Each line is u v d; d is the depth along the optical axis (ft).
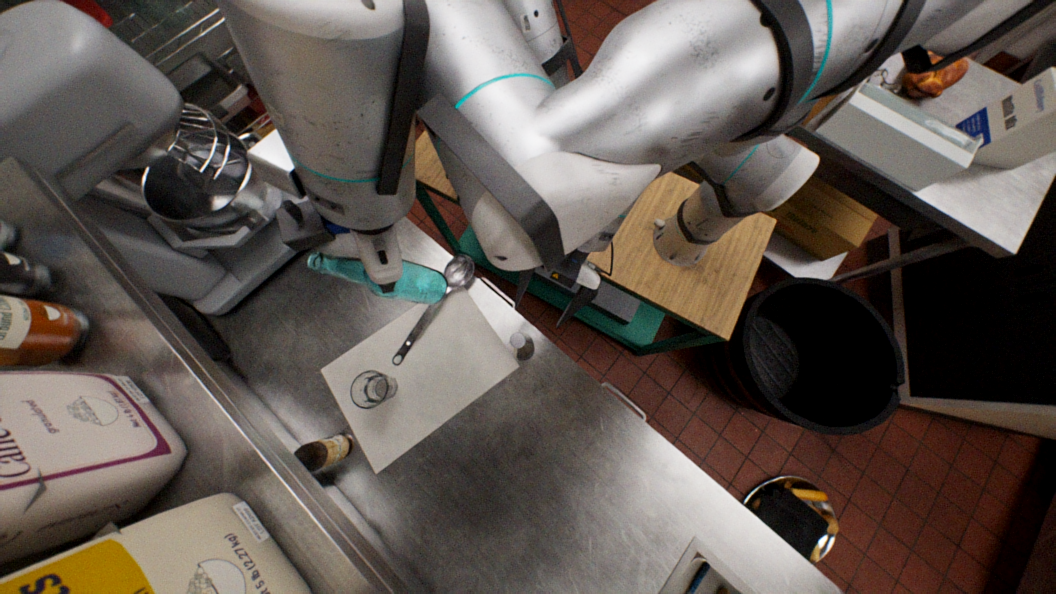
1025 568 4.375
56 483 0.738
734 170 1.972
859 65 0.694
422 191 3.906
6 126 1.483
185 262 2.493
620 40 0.629
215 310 2.754
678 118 0.629
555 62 1.499
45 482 0.723
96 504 0.824
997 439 5.211
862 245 6.132
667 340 4.187
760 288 5.928
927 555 4.802
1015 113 2.865
